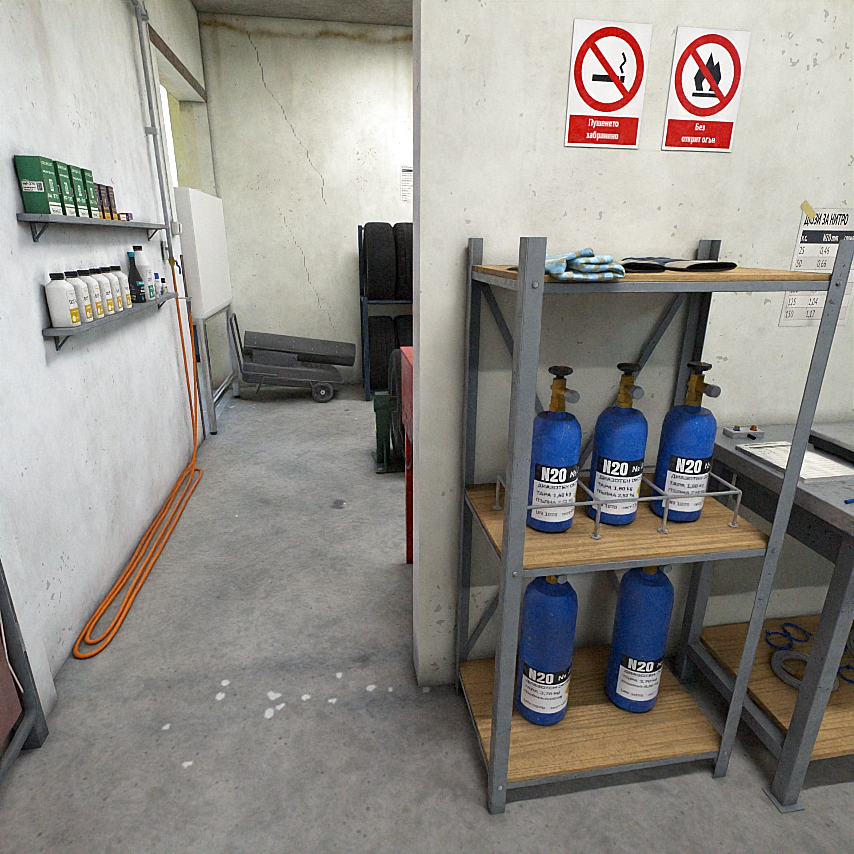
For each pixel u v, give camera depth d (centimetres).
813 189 137.2
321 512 273.9
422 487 145.9
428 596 157.2
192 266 343.6
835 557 119.2
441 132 119.3
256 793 134.9
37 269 171.0
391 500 287.1
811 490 115.3
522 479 102.6
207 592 211.3
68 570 181.5
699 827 127.8
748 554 117.9
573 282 92.6
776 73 126.8
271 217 462.6
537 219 128.5
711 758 144.9
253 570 225.6
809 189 137.0
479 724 142.6
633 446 118.1
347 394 483.1
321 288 487.4
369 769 141.2
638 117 124.7
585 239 131.9
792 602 181.5
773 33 123.9
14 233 159.4
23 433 159.3
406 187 472.1
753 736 151.4
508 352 137.8
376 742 148.8
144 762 142.6
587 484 145.9
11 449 153.1
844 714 139.0
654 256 136.0
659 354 144.8
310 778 138.7
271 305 485.1
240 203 455.4
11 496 152.1
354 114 448.3
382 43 435.7
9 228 157.0
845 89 130.6
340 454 348.1
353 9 403.1
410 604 205.2
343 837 125.1
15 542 144.5
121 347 235.2
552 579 133.4
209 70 422.8
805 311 147.6
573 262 90.2
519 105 120.1
